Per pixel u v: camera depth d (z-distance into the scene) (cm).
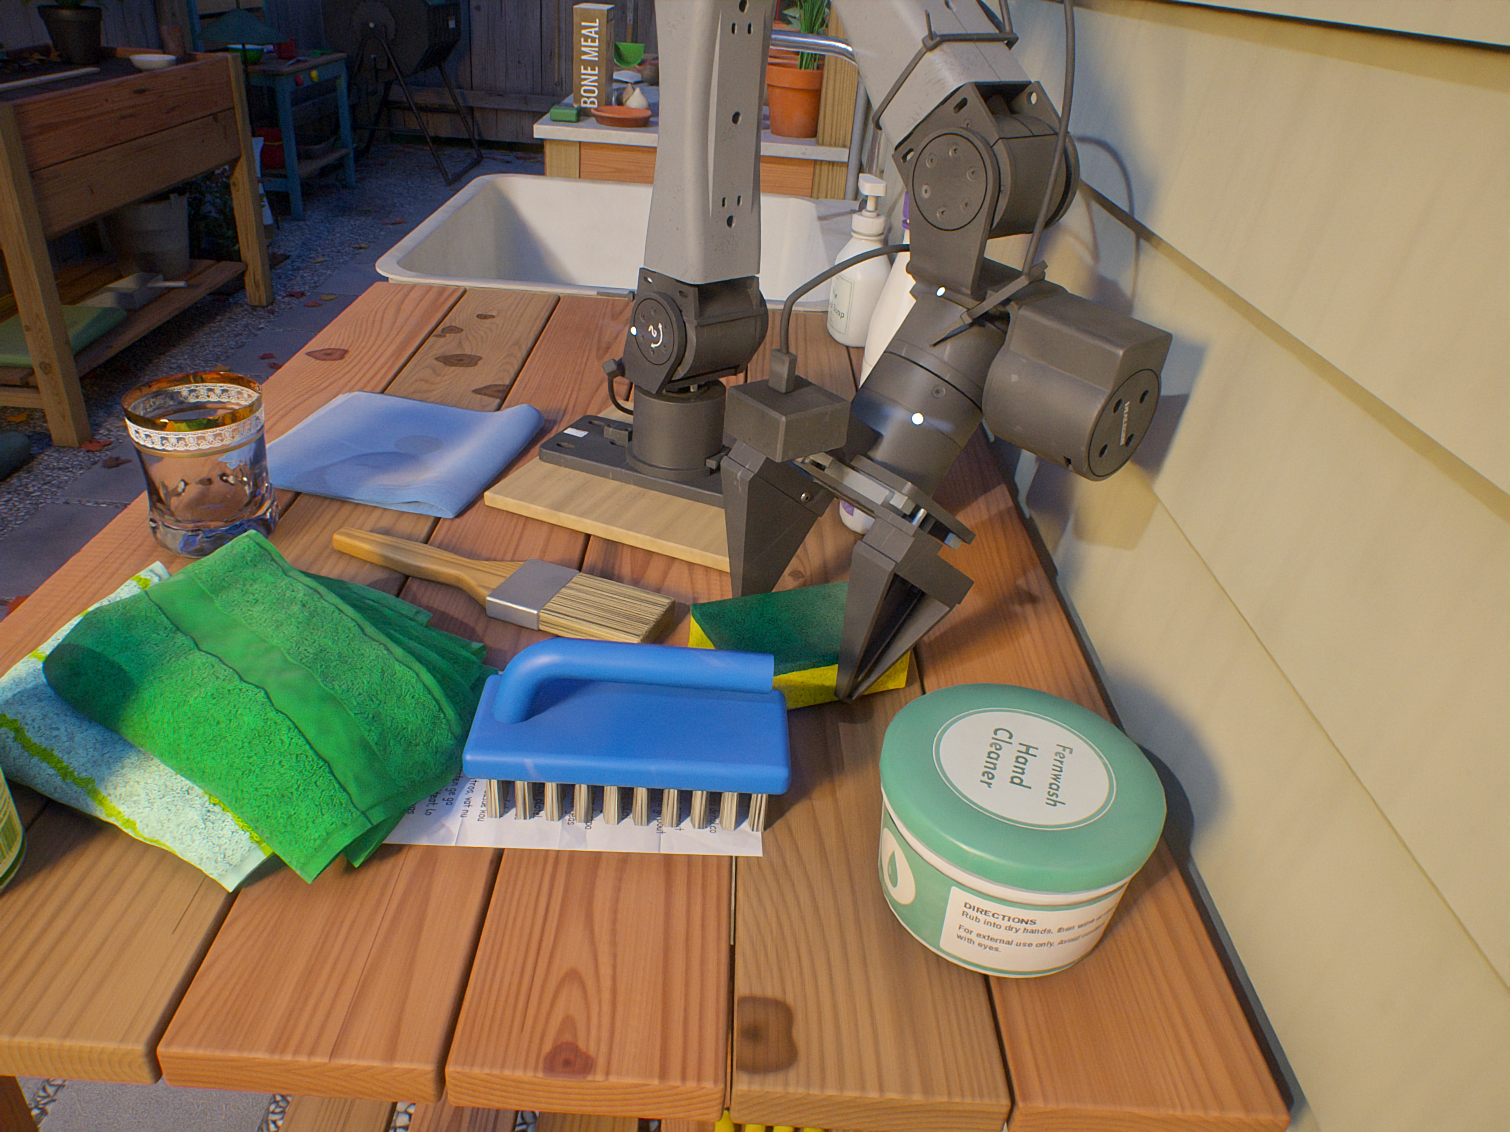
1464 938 32.9
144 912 41.7
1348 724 38.0
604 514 70.7
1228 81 52.9
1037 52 87.7
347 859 44.9
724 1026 39.4
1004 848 38.5
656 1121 124.9
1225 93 53.0
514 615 60.4
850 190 194.7
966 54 48.5
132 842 44.7
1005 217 48.1
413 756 47.0
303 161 487.2
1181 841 52.6
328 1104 95.3
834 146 202.7
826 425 48.5
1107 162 67.6
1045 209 47.9
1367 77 41.3
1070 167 50.1
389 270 118.8
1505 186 33.1
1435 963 33.9
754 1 59.7
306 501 71.5
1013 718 45.1
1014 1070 38.7
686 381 71.6
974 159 47.2
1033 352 49.1
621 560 67.9
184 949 40.4
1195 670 51.6
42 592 60.0
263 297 363.6
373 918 42.3
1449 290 34.8
